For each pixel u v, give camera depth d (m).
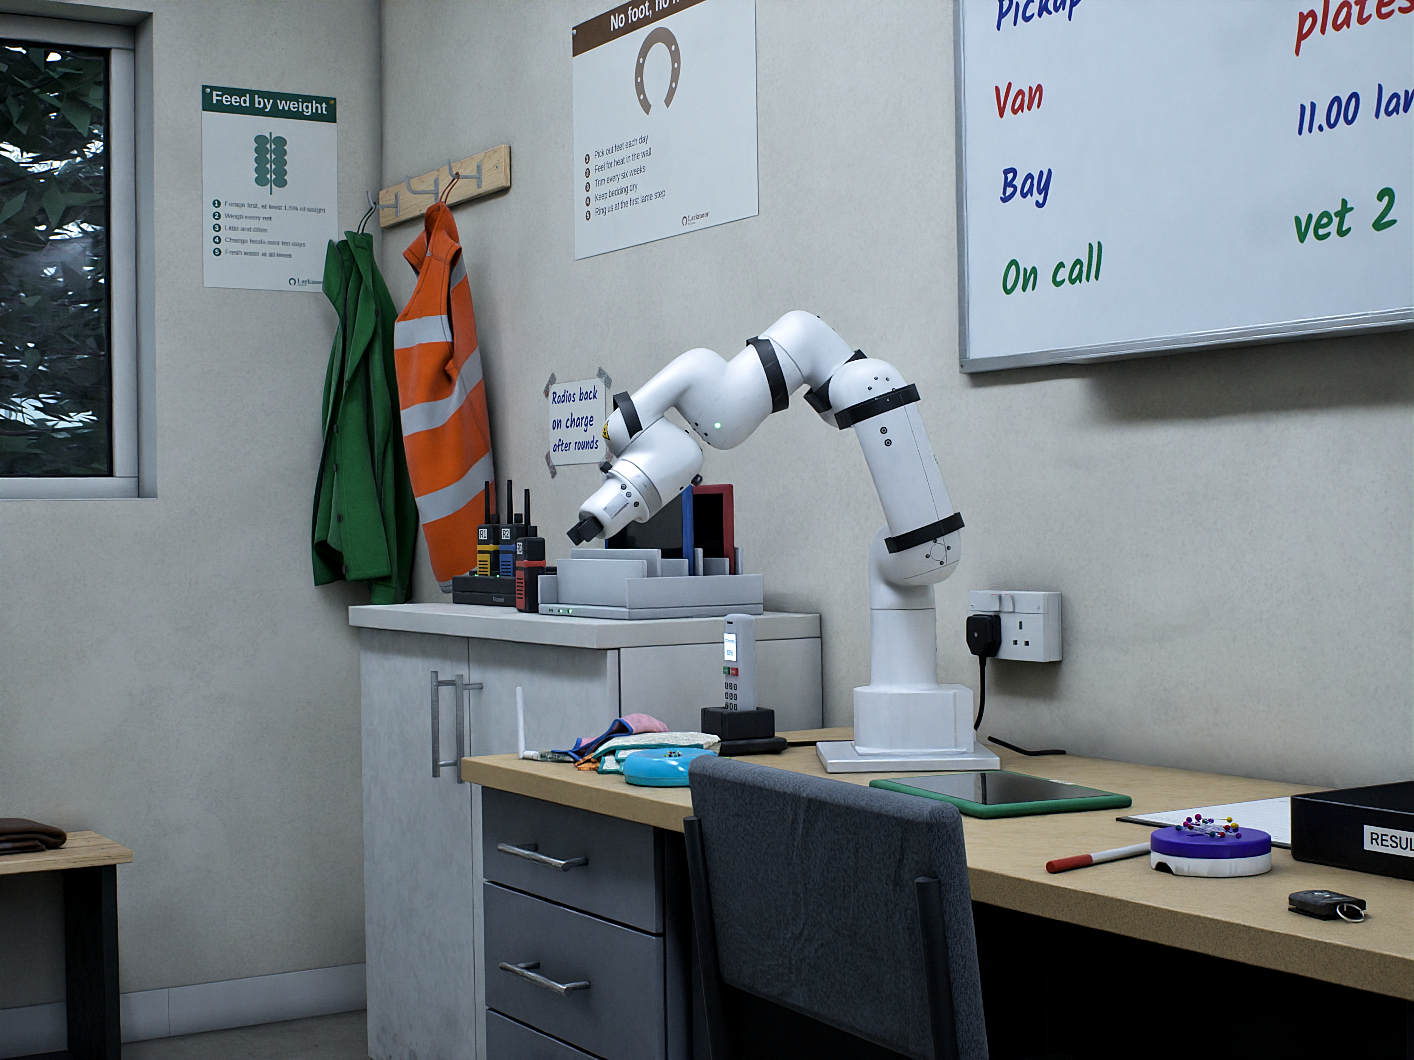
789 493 3.044
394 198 4.251
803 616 2.959
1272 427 2.233
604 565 2.977
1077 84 2.475
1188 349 2.287
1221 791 2.156
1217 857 1.640
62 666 3.991
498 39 3.863
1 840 3.700
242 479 4.190
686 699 2.852
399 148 4.271
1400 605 2.087
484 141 3.920
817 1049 2.328
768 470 3.092
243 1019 4.179
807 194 2.993
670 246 3.329
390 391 4.211
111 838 4.040
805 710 2.960
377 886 3.497
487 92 3.906
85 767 4.014
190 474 4.132
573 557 3.110
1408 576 2.078
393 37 4.292
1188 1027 2.250
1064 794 2.066
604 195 3.513
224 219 4.170
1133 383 2.418
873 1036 1.663
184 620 4.123
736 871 1.839
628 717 2.498
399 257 4.277
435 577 3.847
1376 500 2.112
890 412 2.326
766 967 1.813
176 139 4.118
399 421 4.210
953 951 1.548
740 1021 2.196
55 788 3.982
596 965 2.330
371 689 3.505
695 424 2.400
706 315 3.237
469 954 3.182
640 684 2.812
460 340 3.812
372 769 3.507
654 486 2.358
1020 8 2.562
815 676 2.969
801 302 3.010
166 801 4.101
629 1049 2.268
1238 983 2.186
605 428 2.389
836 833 1.670
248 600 4.196
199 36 4.144
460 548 3.808
